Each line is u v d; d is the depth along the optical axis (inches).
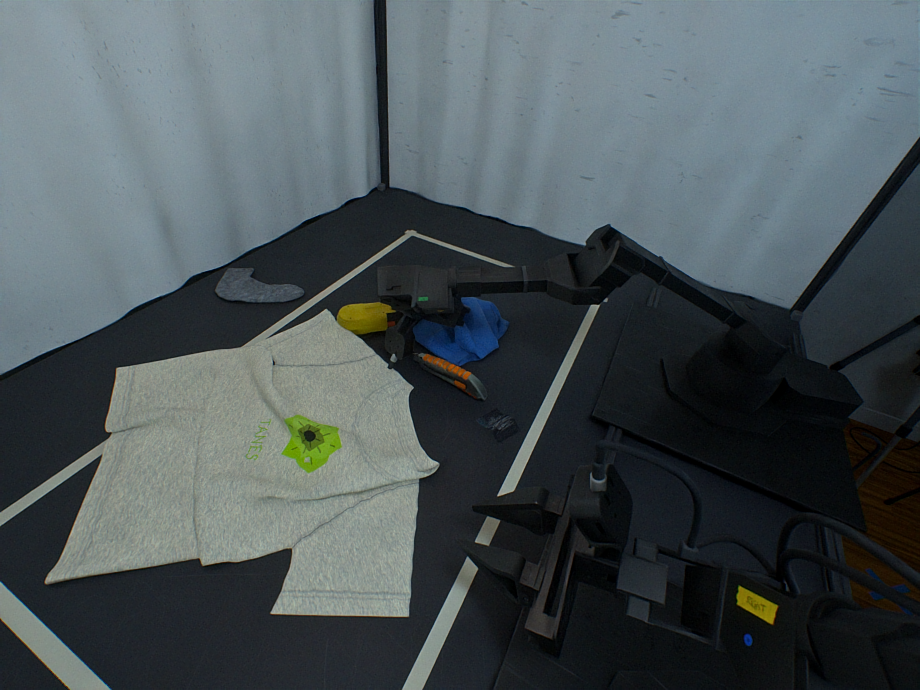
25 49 22.16
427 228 46.23
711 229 39.74
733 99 34.13
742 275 40.81
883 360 73.57
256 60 33.25
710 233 40.00
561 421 27.60
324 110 41.07
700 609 12.36
